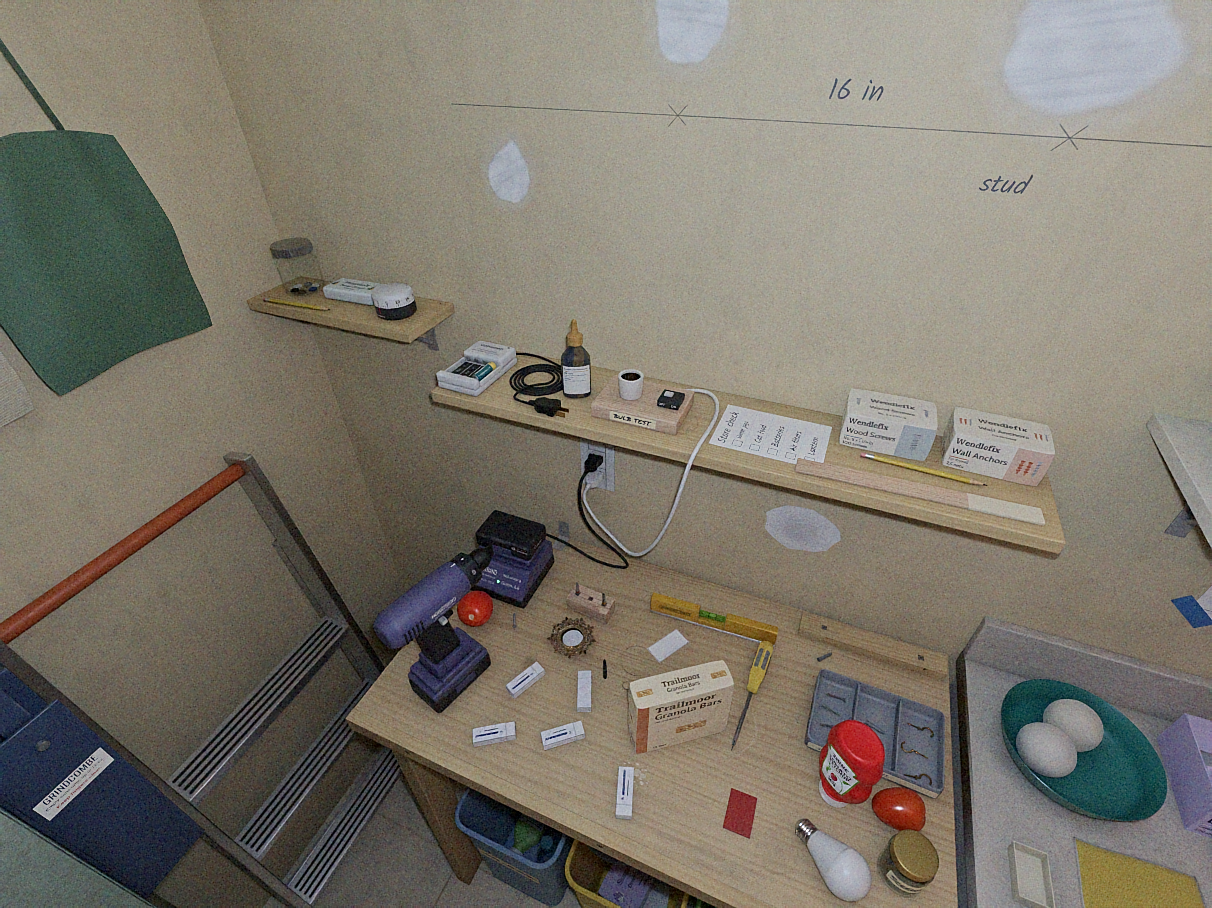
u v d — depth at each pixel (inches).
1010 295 26.56
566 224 33.28
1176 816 31.31
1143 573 31.54
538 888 53.34
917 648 39.42
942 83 23.27
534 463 46.07
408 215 37.25
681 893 51.38
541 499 48.28
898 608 39.81
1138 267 24.12
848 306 29.70
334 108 34.91
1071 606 34.45
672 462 40.35
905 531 36.06
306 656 49.03
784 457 30.22
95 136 29.68
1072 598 34.12
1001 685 37.56
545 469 45.96
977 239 25.83
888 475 29.00
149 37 32.62
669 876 30.02
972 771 33.38
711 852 30.73
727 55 25.60
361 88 33.46
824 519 37.91
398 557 63.72
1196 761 31.19
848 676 38.67
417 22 30.07
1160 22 19.99
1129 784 31.94
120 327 32.76
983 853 30.14
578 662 39.79
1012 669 37.97
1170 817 31.28
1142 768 32.02
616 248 32.91
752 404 34.29
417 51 30.94
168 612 41.61
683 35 25.80
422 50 30.81
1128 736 33.13
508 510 50.94
